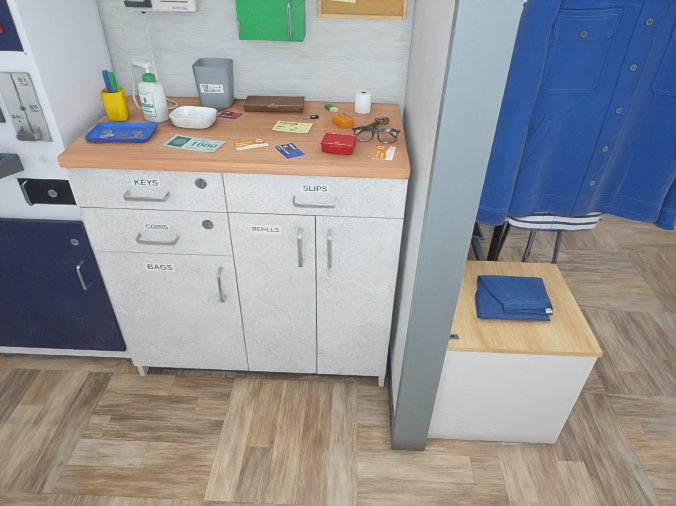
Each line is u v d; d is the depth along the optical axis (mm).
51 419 1644
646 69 997
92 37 1436
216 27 1494
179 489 1460
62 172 1361
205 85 1479
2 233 1474
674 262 2435
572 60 988
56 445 1567
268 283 1480
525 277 1562
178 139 1330
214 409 1688
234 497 1443
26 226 1456
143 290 1516
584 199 1165
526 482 1498
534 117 1064
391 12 1438
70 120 1340
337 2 1428
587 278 2318
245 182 1277
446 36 916
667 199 1187
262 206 1319
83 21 1386
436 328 1247
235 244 1398
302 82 1583
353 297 1501
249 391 1752
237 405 1703
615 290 2250
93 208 1343
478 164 972
